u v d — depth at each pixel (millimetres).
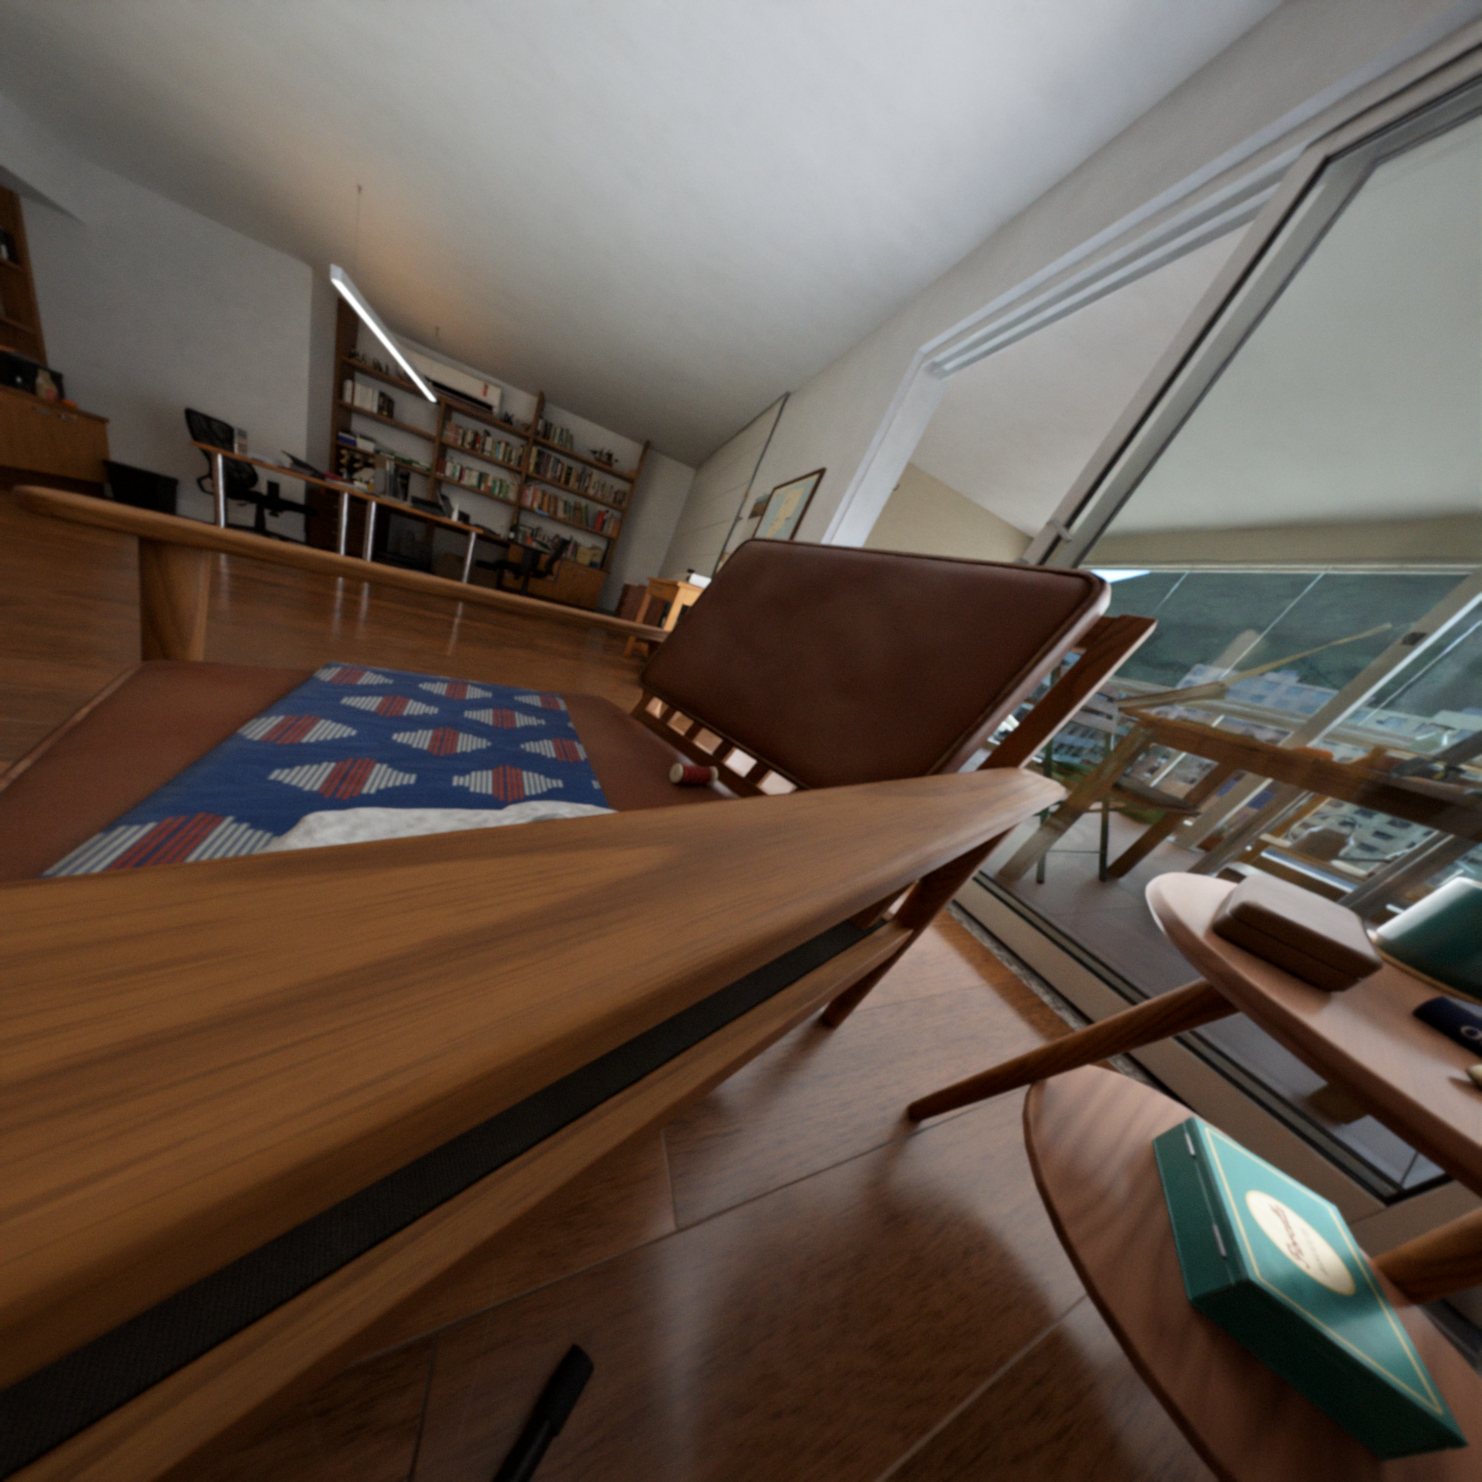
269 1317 151
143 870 70
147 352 3120
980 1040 685
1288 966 268
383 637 1875
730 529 3396
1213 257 1384
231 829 229
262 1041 53
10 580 1312
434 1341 295
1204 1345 278
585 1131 226
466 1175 199
